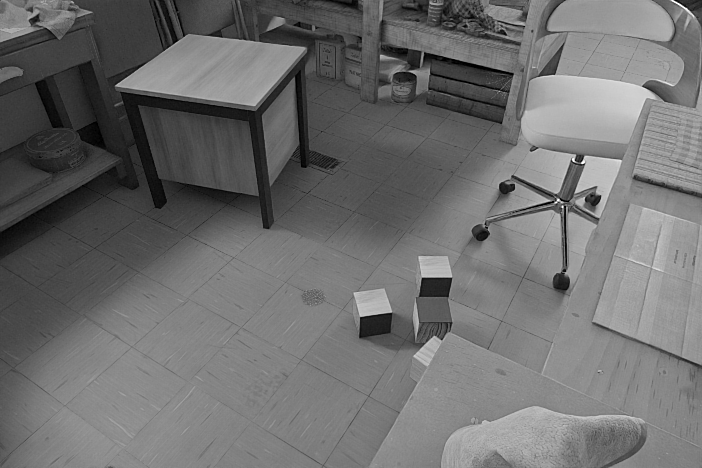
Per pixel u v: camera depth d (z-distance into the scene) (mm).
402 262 1842
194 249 1871
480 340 1589
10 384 1441
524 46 2181
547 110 1561
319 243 1909
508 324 1638
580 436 260
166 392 1432
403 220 2020
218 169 1882
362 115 2656
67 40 1656
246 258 1841
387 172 2269
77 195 2098
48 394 1420
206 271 1788
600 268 747
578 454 256
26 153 2034
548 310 1686
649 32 1643
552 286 1768
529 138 1539
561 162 2359
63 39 1644
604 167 2335
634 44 3483
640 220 826
